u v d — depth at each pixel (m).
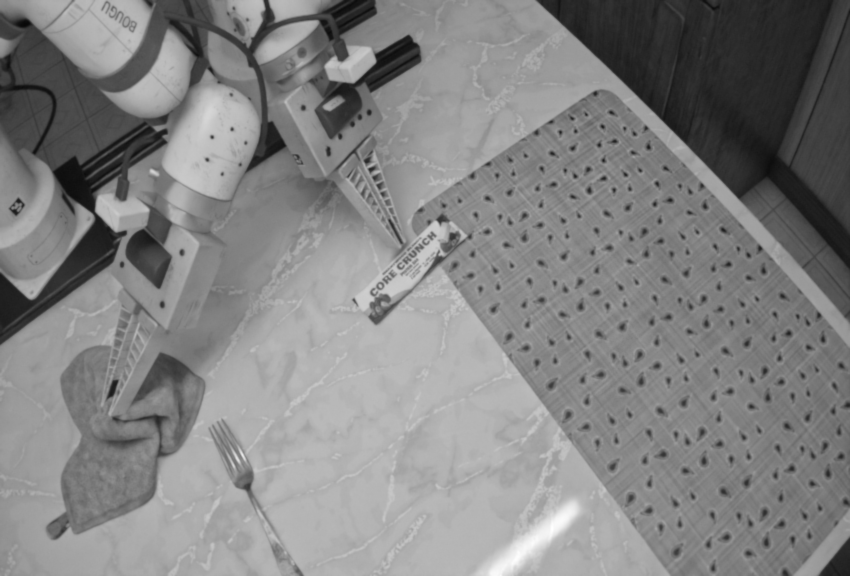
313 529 0.776
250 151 0.702
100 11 0.563
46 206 0.859
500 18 1.101
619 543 0.746
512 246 0.916
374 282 0.893
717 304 0.861
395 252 0.925
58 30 0.558
